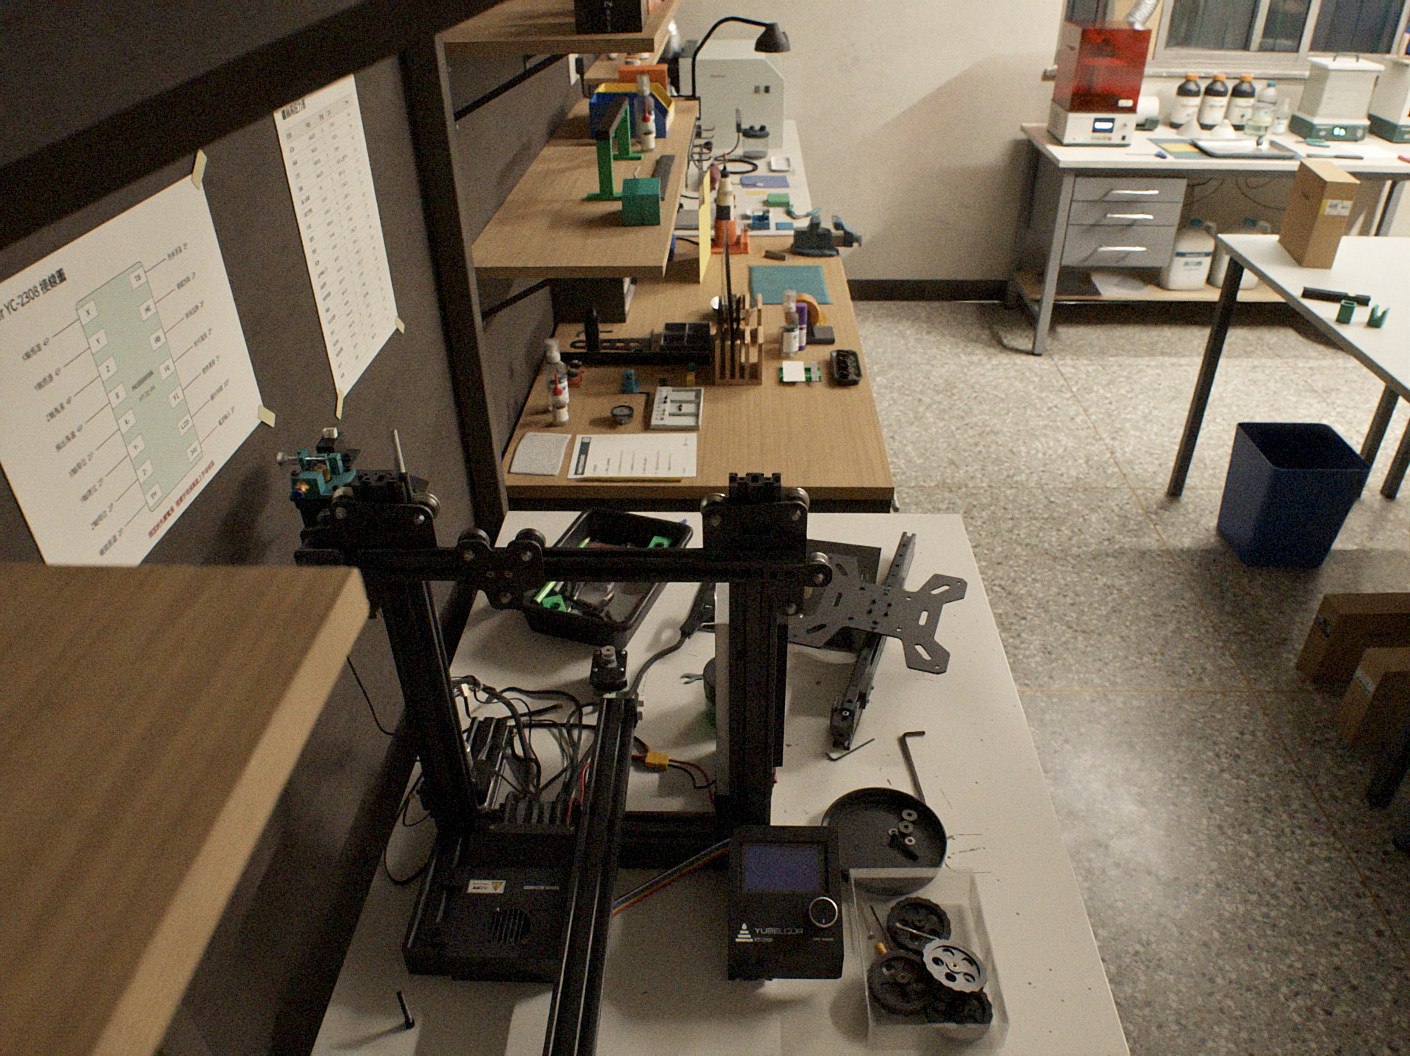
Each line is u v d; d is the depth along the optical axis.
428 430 1.321
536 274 1.436
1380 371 1.917
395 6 0.301
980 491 3.022
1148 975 1.693
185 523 0.740
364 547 0.787
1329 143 3.619
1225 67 3.784
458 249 1.321
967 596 1.358
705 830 0.981
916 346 3.931
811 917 0.865
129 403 0.667
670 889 0.976
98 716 0.250
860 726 1.157
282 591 0.294
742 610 0.829
